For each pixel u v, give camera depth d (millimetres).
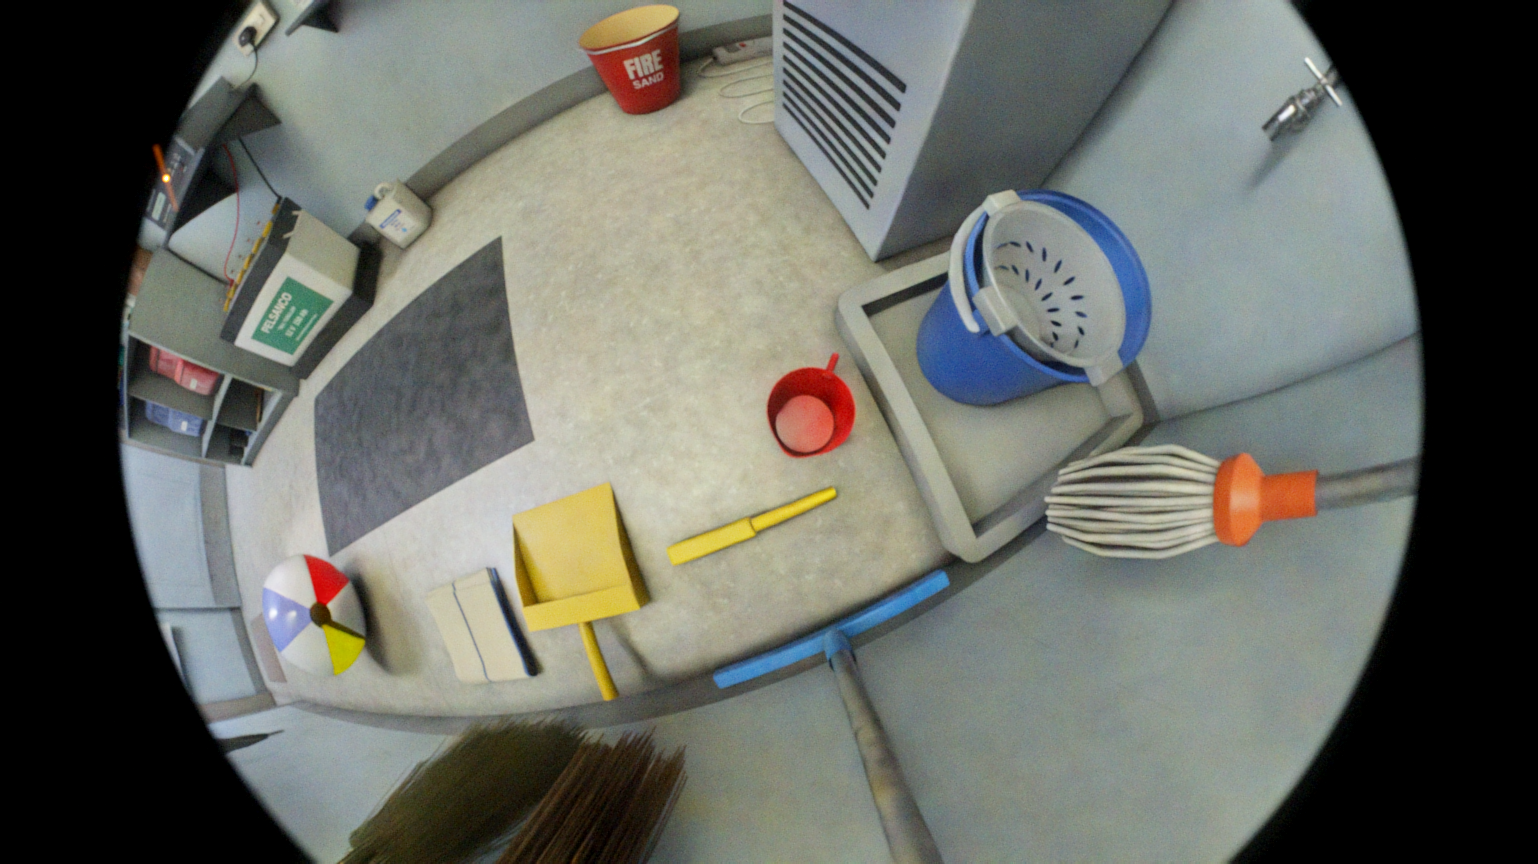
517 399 625
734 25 785
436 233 745
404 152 603
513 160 788
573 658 521
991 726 190
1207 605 131
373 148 512
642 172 743
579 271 686
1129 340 372
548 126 815
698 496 587
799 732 293
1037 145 410
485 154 804
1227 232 236
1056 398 598
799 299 659
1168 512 180
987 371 434
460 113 630
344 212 584
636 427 614
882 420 609
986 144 382
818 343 640
